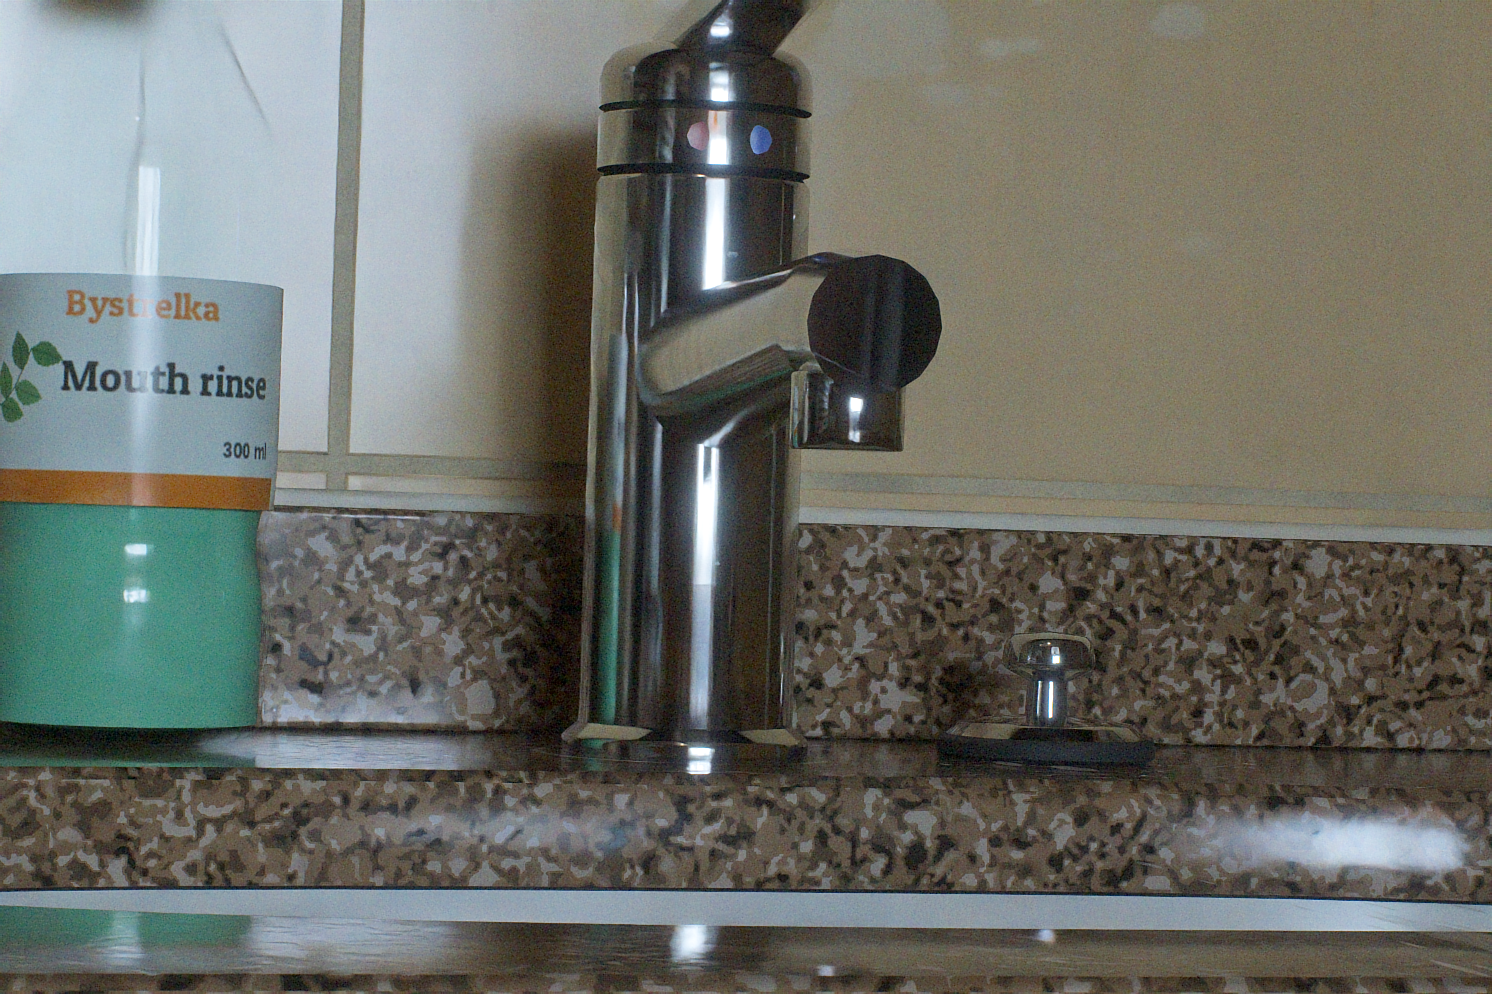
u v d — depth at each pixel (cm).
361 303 87.9
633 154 78.9
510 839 73.8
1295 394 93.6
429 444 88.3
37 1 86.0
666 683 78.3
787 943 45.1
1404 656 92.6
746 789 75.1
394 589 86.4
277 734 83.6
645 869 74.5
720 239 78.4
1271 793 77.5
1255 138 93.3
